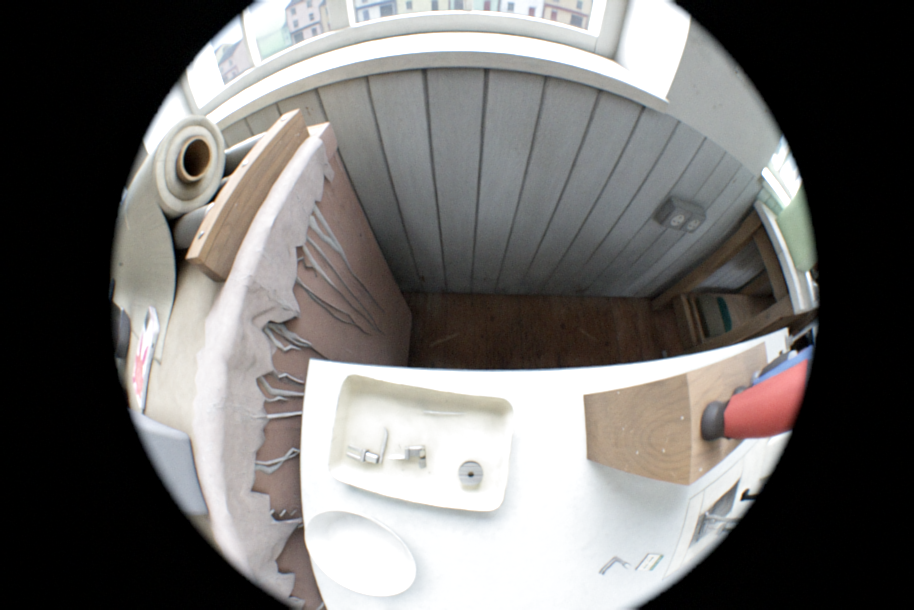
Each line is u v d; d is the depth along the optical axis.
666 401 0.115
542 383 0.241
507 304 1.125
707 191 0.461
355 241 0.468
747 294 0.888
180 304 0.162
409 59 0.283
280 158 0.229
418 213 0.672
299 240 0.272
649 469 0.112
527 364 1.008
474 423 0.223
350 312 0.457
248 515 0.108
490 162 0.514
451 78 0.338
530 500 0.189
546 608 0.108
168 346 0.138
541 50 0.307
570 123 0.403
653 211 0.590
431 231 0.745
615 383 0.239
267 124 0.356
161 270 0.160
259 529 0.110
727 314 0.804
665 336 1.054
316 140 0.271
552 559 0.152
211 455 0.102
